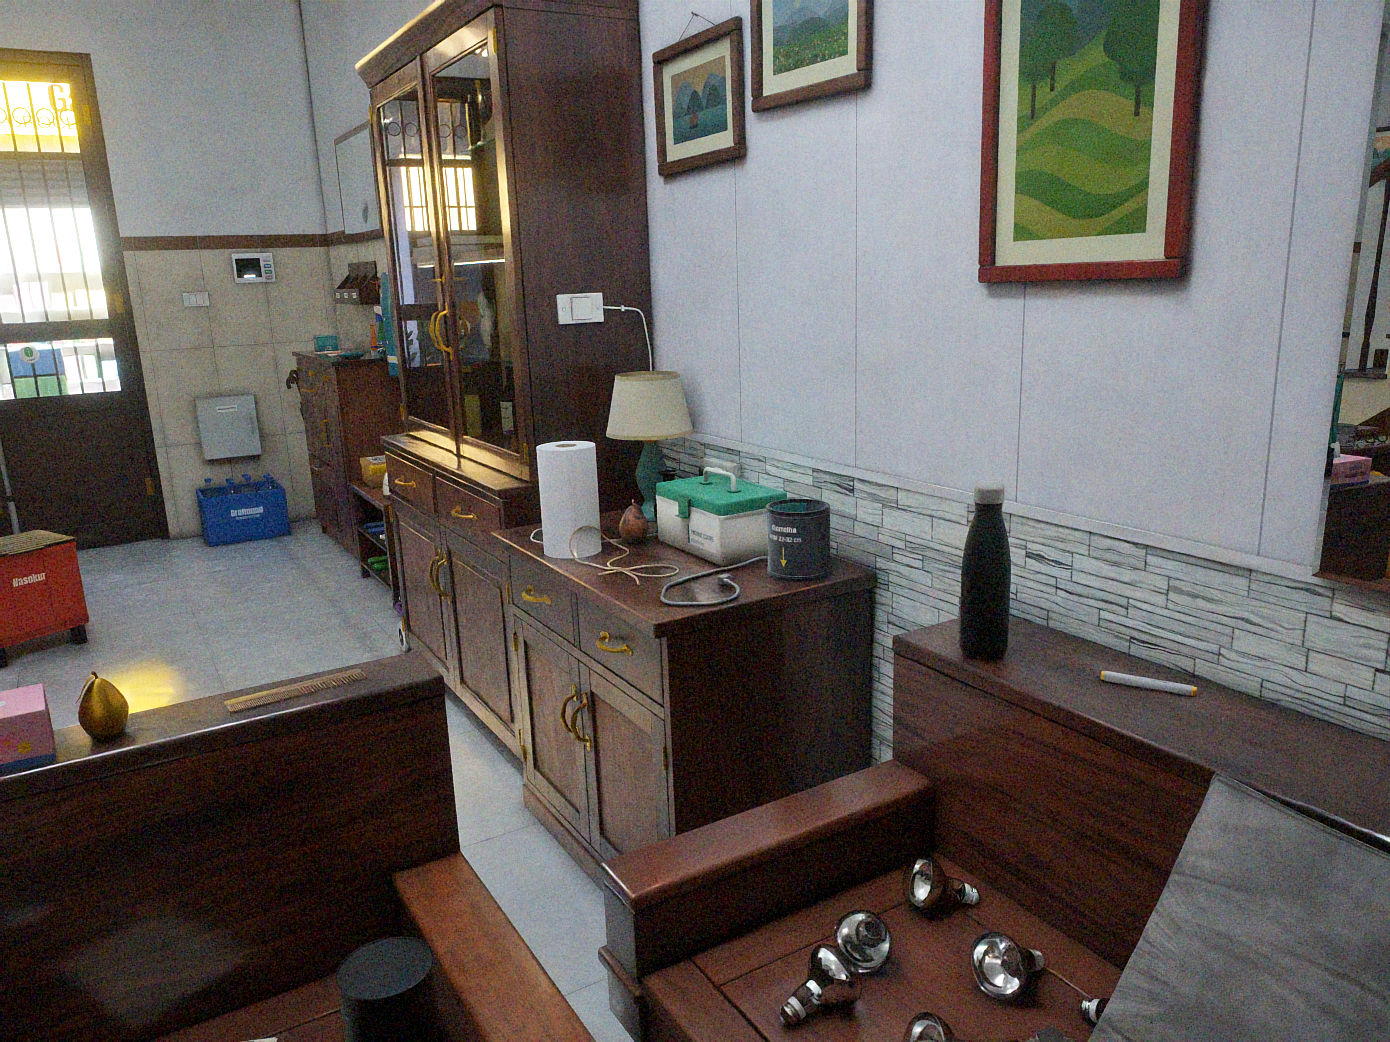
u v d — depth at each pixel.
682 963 1.374
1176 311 1.360
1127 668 1.450
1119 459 1.471
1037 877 1.429
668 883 1.353
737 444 2.326
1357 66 1.130
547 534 2.149
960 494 1.747
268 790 1.288
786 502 2.000
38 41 4.771
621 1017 1.427
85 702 1.198
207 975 1.292
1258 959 0.952
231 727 1.246
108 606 4.337
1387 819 1.044
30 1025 1.195
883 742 2.040
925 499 1.828
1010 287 1.592
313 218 5.528
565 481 2.100
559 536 2.131
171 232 5.195
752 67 2.037
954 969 1.343
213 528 5.262
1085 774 1.327
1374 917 0.910
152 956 1.252
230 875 1.283
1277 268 1.238
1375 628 1.204
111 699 1.210
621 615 1.835
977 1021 1.249
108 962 1.227
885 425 1.892
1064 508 1.569
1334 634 1.246
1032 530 1.627
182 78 5.094
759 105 2.037
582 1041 1.077
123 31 4.932
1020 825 1.442
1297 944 0.936
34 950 1.182
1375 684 1.213
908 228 1.762
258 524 5.372
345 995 1.047
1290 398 1.249
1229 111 1.259
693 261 2.376
